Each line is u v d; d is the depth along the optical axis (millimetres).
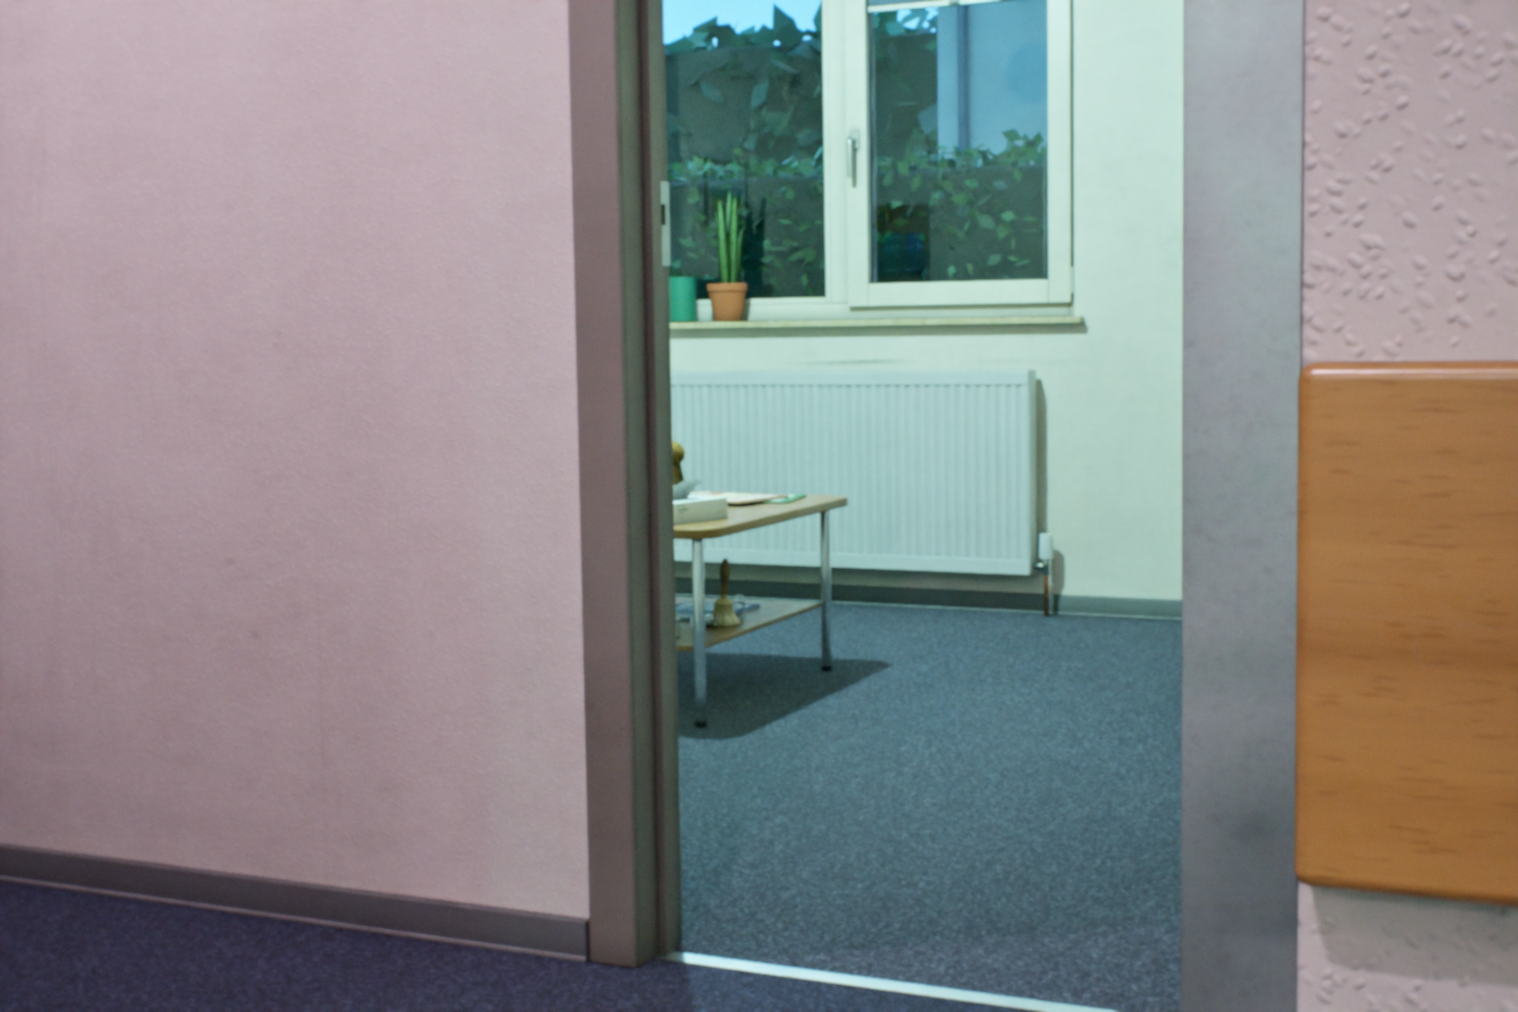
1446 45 686
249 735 3249
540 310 2947
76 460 3356
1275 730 730
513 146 2943
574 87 2877
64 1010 2822
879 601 6693
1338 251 707
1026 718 4772
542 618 2992
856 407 6575
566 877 3013
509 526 3003
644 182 2922
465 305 3002
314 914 3210
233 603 3240
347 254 3086
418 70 3002
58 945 3122
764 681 5320
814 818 3844
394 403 3072
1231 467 728
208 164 3185
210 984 2924
